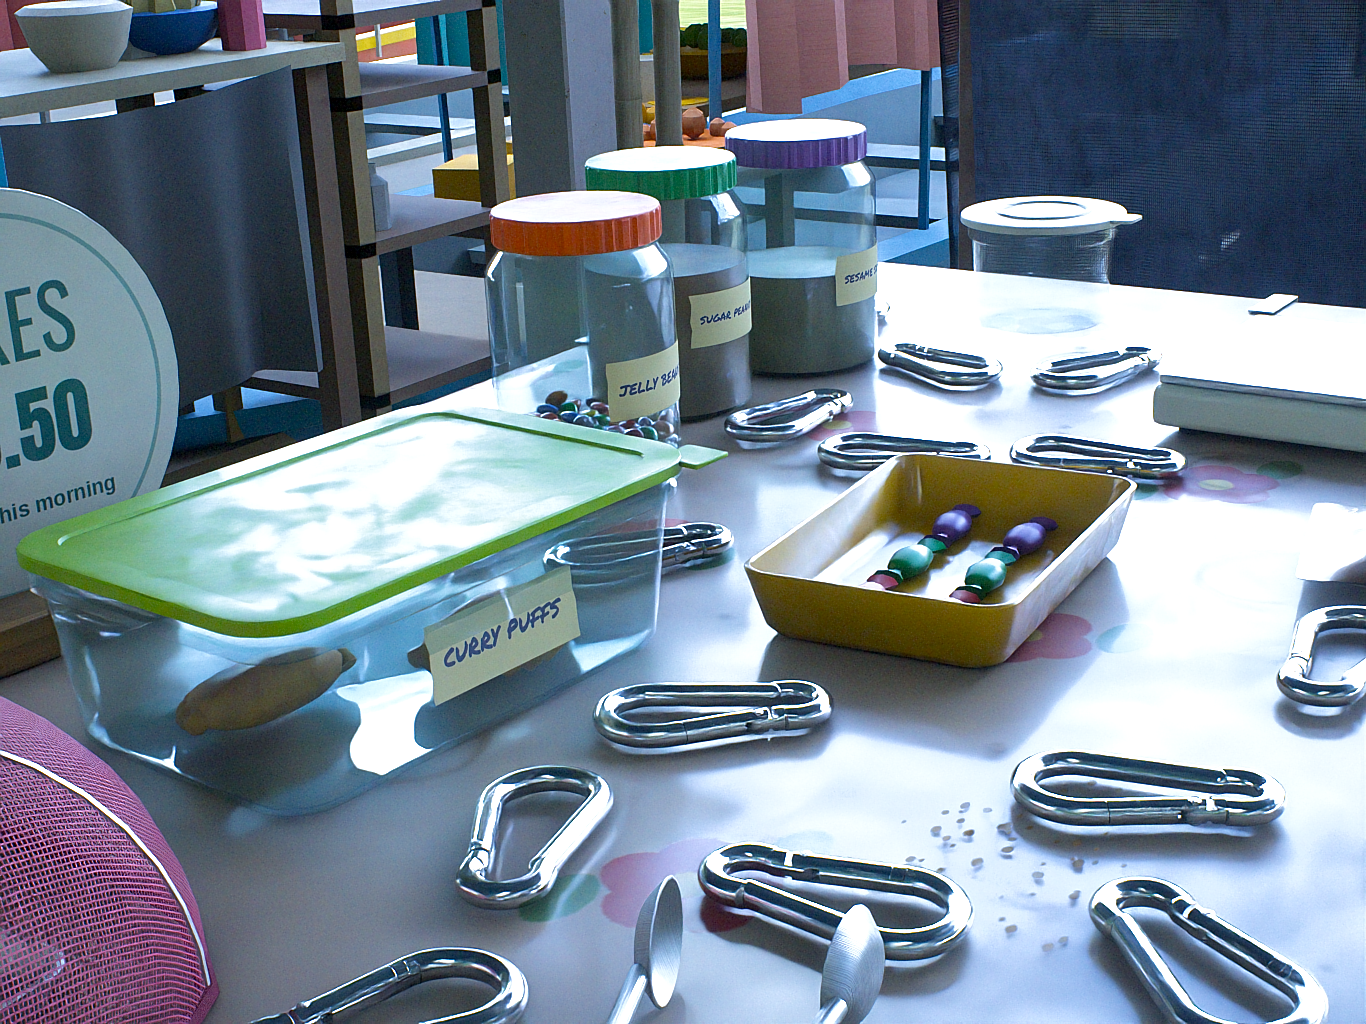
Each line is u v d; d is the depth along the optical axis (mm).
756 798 773
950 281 1586
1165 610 933
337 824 768
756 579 903
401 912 704
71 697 893
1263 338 1239
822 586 886
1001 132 3645
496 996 631
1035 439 1152
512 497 850
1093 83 3512
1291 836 729
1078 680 863
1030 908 689
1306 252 3387
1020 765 764
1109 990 640
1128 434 1188
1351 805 749
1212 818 730
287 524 829
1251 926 673
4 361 921
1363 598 936
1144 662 879
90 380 957
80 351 950
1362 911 679
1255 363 1186
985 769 787
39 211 921
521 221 1069
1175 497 1080
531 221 1067
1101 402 1253
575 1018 637
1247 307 1466
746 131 1333
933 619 866
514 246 1076
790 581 893
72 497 961
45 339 935
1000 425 1216
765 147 1296
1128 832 736
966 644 865
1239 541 1013
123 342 967
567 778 775
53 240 929
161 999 659
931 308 1505
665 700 846
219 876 735
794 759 803
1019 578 965
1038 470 1024
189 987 665
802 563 955
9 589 945
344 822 770
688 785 785
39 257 925
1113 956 658
